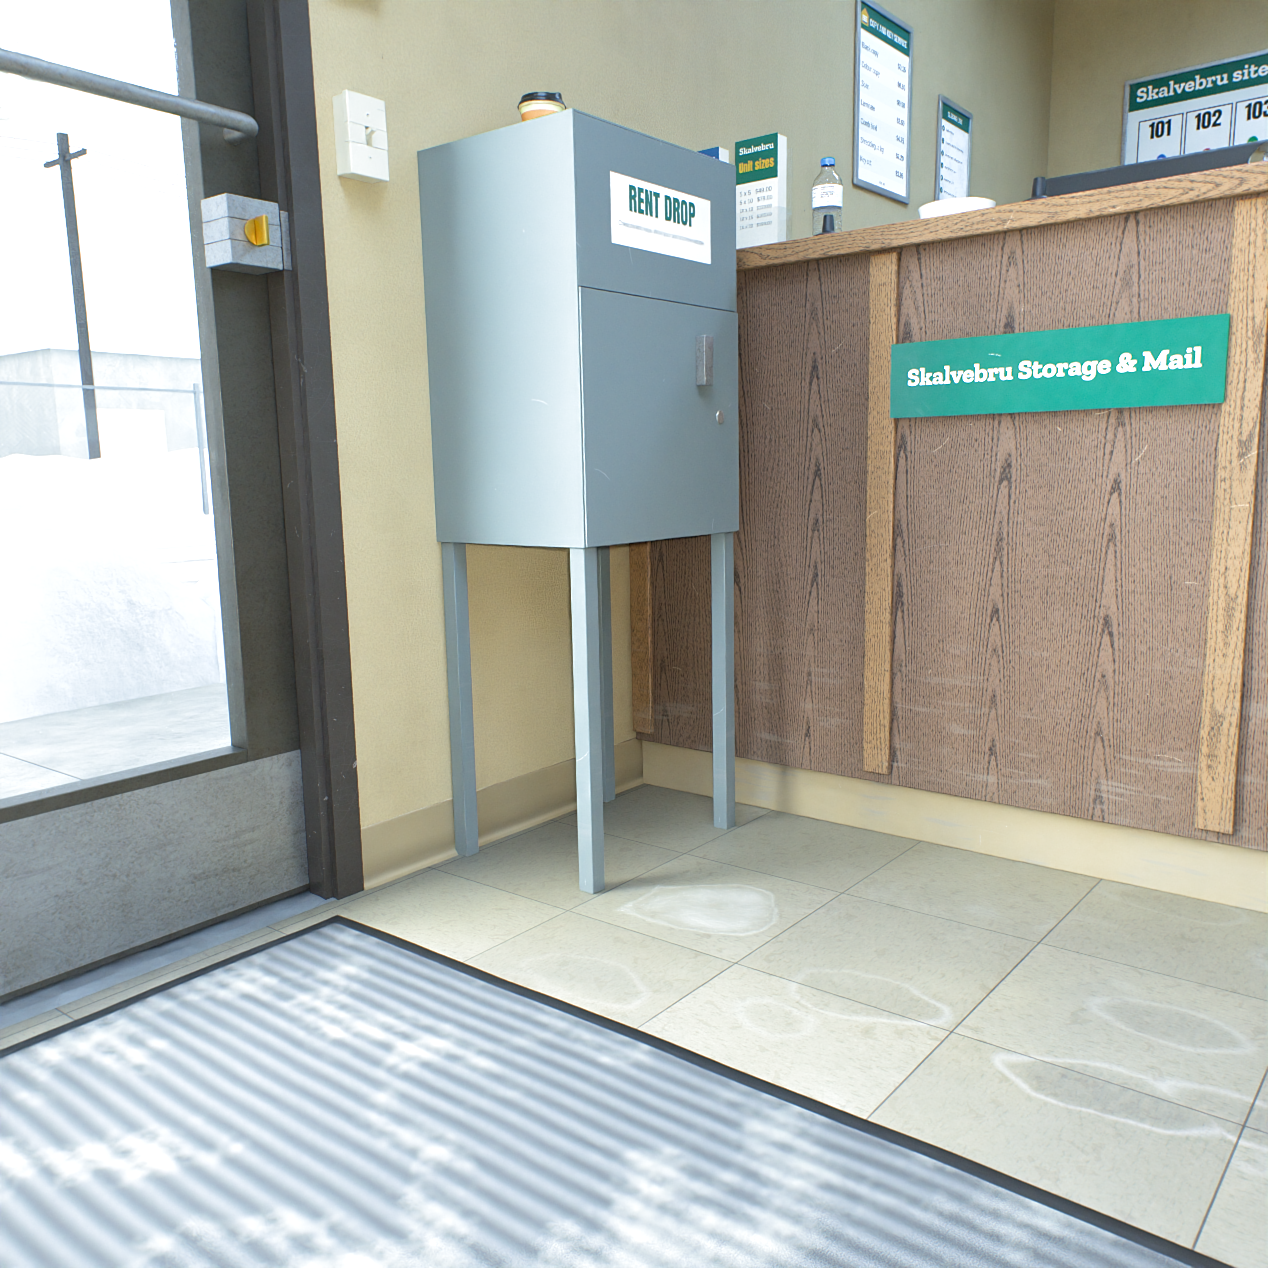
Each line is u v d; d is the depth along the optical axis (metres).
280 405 1.657
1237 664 1.595
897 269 1.831
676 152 1.764
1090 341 1.653
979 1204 1.010
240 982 1.470
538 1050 1.283
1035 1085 1.209
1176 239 1.583
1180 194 1.546
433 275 1.788
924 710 1.915
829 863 1.873
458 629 1.877
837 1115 1.147
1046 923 1.621
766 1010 1.380
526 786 2.089
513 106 1.930
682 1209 1.009
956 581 1.848
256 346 1.632
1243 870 1.656
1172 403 1.596
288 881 1.748
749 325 2.028
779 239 2.097
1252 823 1.622
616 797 2.264
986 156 3.539
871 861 1.879
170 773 1.580
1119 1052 1.273
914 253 1.820
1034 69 3.790
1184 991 1.413
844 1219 0.992
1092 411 1.681
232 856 1.667
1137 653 1.687
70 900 1.483
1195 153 1.846
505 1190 1.040
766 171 2.080
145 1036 1.337
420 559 1.846
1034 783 1.812
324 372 1.659
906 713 1.937
